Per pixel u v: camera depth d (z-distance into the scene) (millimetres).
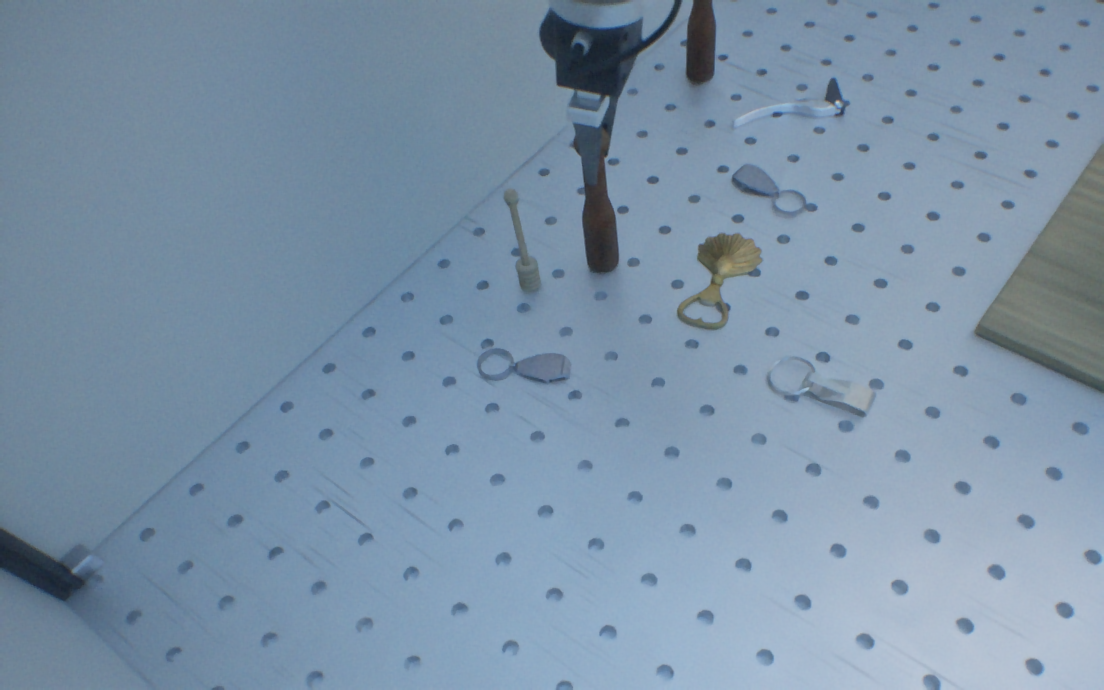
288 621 611
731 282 743
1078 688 547
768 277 743
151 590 631
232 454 689
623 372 702
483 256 781
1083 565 589
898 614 581
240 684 589
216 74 535
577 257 772
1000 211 763
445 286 766
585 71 514
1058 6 907
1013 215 759
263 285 653
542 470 660
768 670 568
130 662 604
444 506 650
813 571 601
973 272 729
